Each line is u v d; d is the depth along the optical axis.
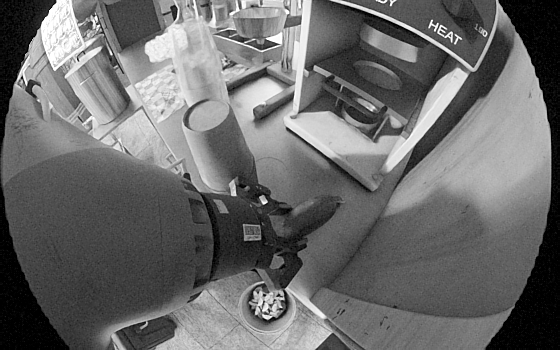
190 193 0.097
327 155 0.352
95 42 1.226
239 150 0.211
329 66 0.280
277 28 0.302
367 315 0.093
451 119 0.212
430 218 0.129
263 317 0.763
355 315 0.105
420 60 0.286
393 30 0.185
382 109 0.226
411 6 0.099
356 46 0.374
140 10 0.719
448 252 0.077
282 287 0.149
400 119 0.226
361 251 0.243
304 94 0.352
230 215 0.126
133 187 0.065
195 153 0.190
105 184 0.052
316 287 0.239
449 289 0.055
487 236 0.050
